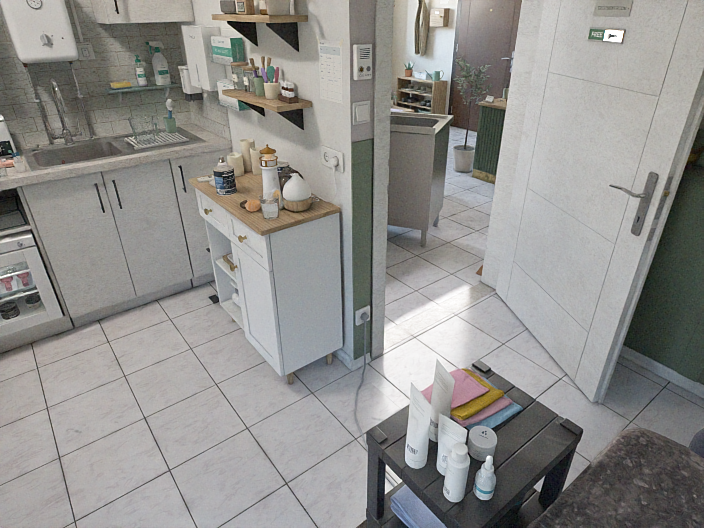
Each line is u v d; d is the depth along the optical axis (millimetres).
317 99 1841
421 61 6855
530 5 2194
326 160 1916
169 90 2890
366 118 1734
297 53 1855
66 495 1703
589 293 2008
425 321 2620
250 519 1619
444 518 885
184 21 2514
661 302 2138
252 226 1750
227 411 2050
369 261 2059
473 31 5993
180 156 2502
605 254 1886
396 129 2965
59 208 2260
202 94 2766
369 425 1976
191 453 1859
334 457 1838
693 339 2070
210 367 2299
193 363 2326
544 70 2154
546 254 2293
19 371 2283
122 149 2486
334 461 1822
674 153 1521
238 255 2036
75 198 2286
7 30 2264
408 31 6879
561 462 1087
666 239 2039
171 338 2501
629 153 1708
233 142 2636
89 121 2690
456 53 6308
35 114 2521
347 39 1589
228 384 2195
